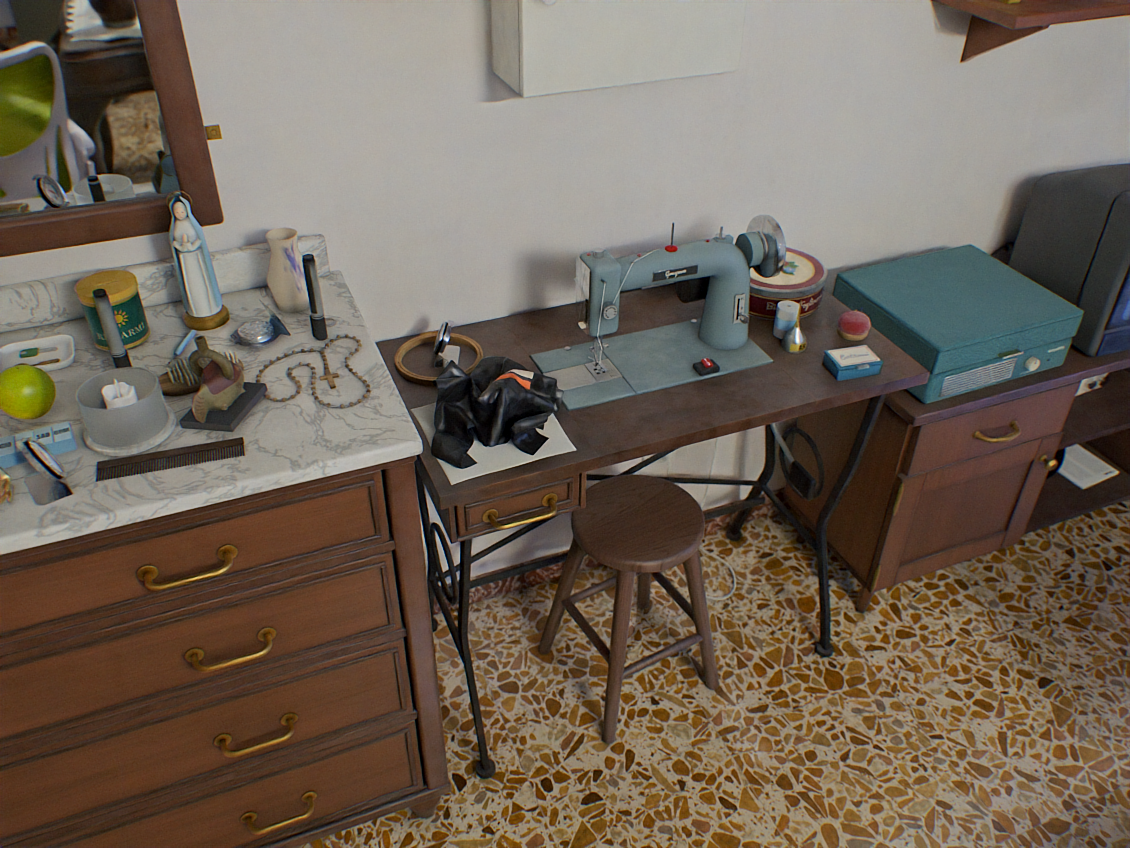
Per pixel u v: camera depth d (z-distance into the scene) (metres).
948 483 2.011
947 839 1.816
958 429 1.917
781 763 1.943
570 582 2.000
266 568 1.322
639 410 1.613
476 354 1.745
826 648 2.156
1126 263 1.868
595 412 1.607
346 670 1.503
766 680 2.107
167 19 1.332
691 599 1.942
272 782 1.584
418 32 1.507
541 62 1.454
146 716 1.395
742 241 1.698
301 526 1.310
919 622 2.244
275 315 1.454
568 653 2.161
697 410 1.615
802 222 2.028
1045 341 1.903
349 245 1.661
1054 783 1.913
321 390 1.372
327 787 1.647
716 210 1.923
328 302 1.571
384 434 1.292
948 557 2.180
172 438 1.280
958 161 2.103
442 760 1.721
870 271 2.022
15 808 1.396
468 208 1.710
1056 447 2.096
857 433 1.862
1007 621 2.250
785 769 1.932
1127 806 1.875
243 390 1.333
